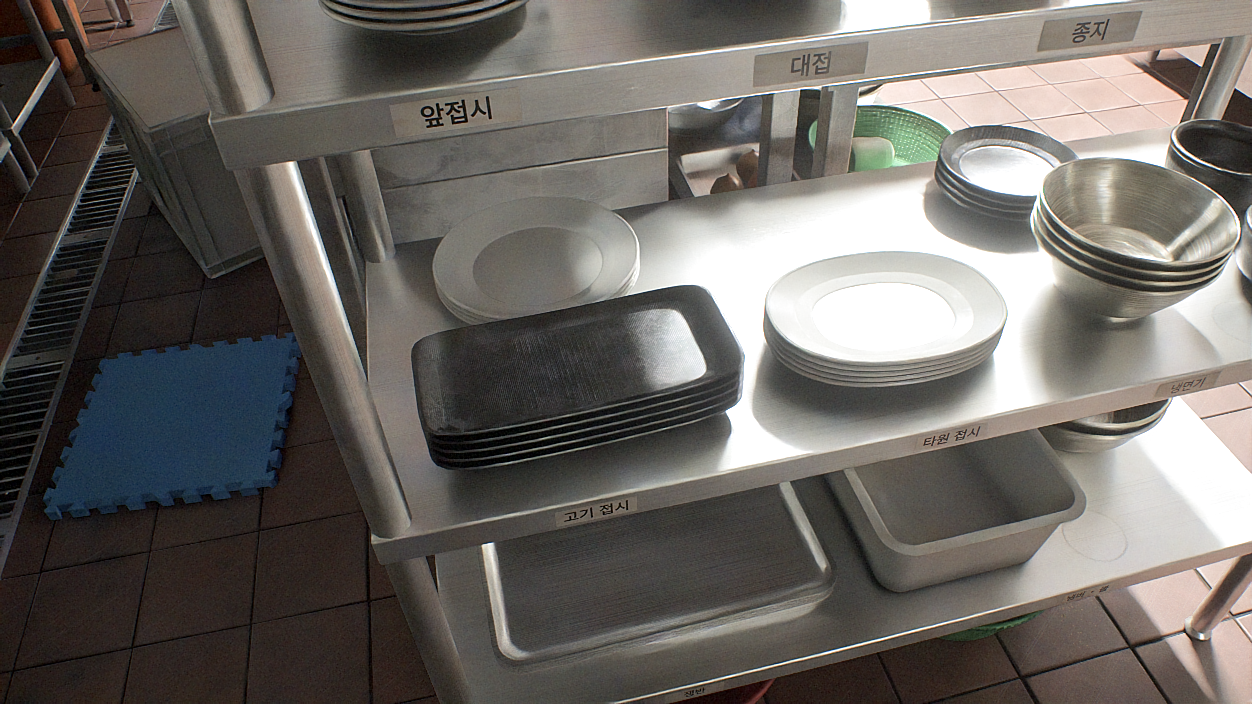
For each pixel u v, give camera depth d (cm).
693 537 120.5
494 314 91.3
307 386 191.2
